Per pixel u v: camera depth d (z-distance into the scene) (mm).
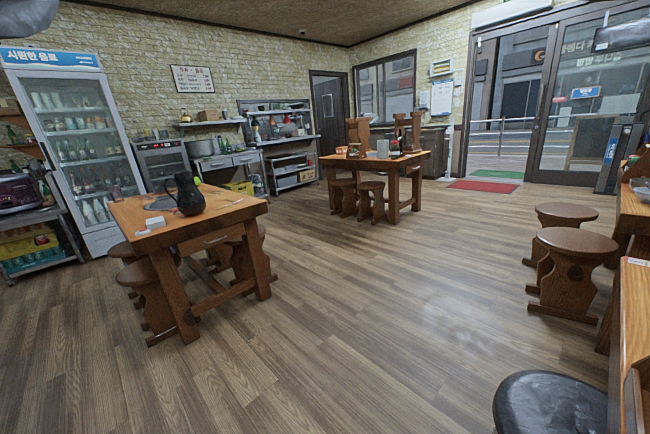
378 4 3571
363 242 2568
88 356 1505
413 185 3150
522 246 2217
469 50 3937
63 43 2729
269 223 3330
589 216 1623
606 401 625
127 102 3169
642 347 452
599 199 3064
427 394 1124
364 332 1484
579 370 1162
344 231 2868
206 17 3455
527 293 1663
